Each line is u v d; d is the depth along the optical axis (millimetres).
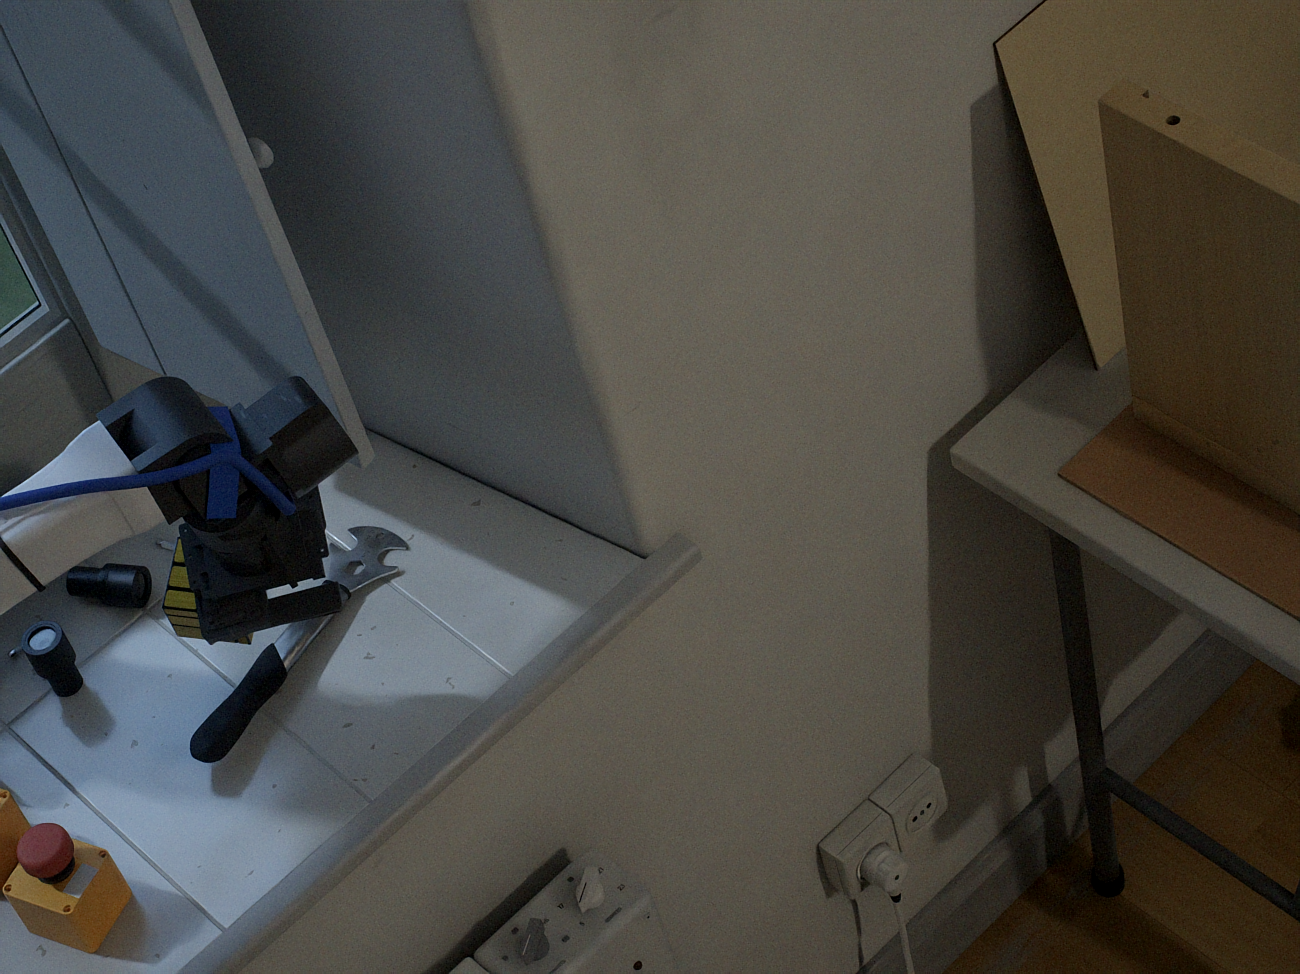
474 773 2322
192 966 2187
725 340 2281
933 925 2953
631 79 2064
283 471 2019
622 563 2347
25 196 2312
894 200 2348
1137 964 2973
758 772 2613
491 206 2100
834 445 2453
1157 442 2479
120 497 1944
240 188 2041
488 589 2358
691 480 2337
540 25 1976
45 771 2332
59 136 2162
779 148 2215
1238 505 2420
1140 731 3062
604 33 2023
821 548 2513
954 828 2915
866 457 2494
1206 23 2486
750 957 2758
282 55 2130
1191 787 3091
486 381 2301
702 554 2396
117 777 2313
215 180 2056
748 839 2655
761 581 2473
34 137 2190
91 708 2363
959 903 2966
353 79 2092
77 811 2300
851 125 2263
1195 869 3028
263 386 2258
